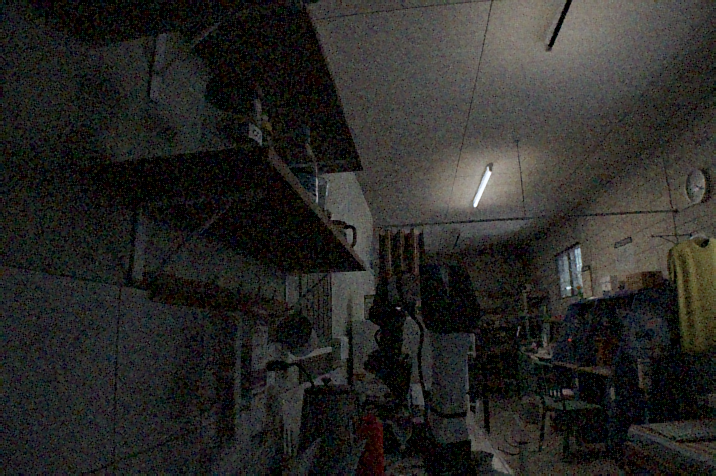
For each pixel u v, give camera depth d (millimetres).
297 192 515
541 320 6476
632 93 2737
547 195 4970
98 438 419
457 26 2144
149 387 515
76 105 425
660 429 2382
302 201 548
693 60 2318
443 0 1962
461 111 3024
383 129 3278
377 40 2254
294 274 1207
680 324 2396
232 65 734
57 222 398
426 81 2648
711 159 2699
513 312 8350
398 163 3949
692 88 2623
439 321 731
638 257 3864
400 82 2655
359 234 2664
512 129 3305
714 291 2393
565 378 4773
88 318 421
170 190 495
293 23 635
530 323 8053
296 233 723
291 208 578
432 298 748
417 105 2935
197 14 409
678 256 2474
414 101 2883
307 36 667
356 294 2405
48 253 386
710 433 2064
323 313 1518
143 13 400
